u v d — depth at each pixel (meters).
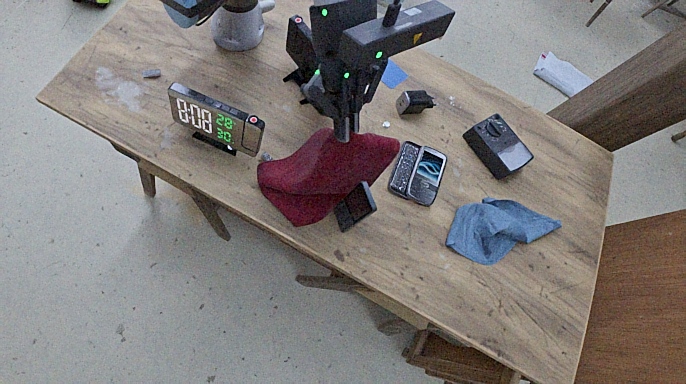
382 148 0.416
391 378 1.124
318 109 0.380
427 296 0.521
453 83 0.653
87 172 1.333
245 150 0.553
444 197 0.574
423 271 0.533
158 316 1.171
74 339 1.139
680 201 1.372
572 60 1.613
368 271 0.531
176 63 0.648
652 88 0.510
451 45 1.599
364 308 1.196
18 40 1.543
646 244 0.593
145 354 1.132
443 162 0.575
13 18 1.590
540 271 0.537
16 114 1.412
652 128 0.561
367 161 0.432
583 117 0.638
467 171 0.592
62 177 1.324
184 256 1.239
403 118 0.622
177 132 0.600
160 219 1.280
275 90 0.633
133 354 1.130
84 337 1.142
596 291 0.651
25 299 1.175
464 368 0.824
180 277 1.215
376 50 0.255
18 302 1.171
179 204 1.300
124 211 1.286
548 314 0.515
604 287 0.638
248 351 1.143
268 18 0.691
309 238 0.545
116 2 1.627
